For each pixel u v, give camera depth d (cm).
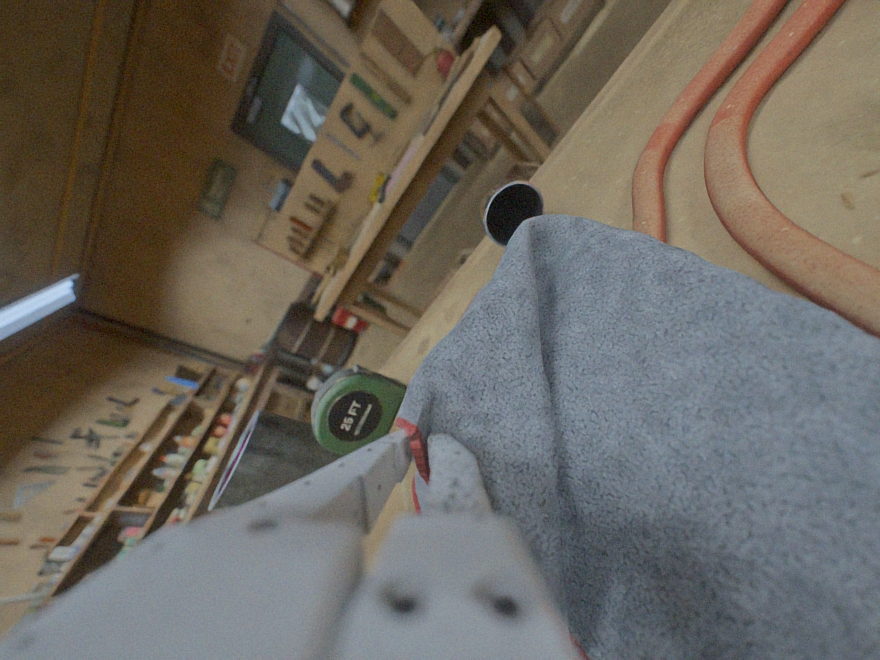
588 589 10.5
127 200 291.3
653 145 16.6
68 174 243.5
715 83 15.9
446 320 30.3
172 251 324.5
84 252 305.8
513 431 11.0
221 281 353.1
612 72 184.6
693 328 9.6
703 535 7.9
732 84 15.9
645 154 16.7
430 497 6.3
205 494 250.0
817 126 12.0
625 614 9.3
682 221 14.8
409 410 10.2
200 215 310.9
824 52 13.0
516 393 11.3
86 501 245.6
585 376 11.5
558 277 15.6
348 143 139.4
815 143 11.8
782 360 7.6
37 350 298.7
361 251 123.0
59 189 244.1
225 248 333.7
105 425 289.0
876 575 5.6
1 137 187.5
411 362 32.6
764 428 7.4
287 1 240.0
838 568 5.9
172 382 332.3
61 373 297.2
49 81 196.4
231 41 245.9
